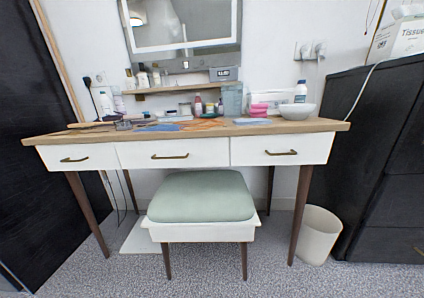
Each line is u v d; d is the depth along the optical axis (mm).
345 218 647
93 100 856
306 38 688
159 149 486
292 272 699
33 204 694
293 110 457
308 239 671
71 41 769
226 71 685
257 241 862
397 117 448
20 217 647
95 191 1041
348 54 699
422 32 448
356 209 593
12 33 641
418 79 398
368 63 557
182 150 480
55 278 746
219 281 685
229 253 806
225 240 558
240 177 696
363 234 590
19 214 645
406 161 460
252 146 456
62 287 706
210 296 635
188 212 504
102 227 1045
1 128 599
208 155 480
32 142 500
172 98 842
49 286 713
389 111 468
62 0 704
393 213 539
